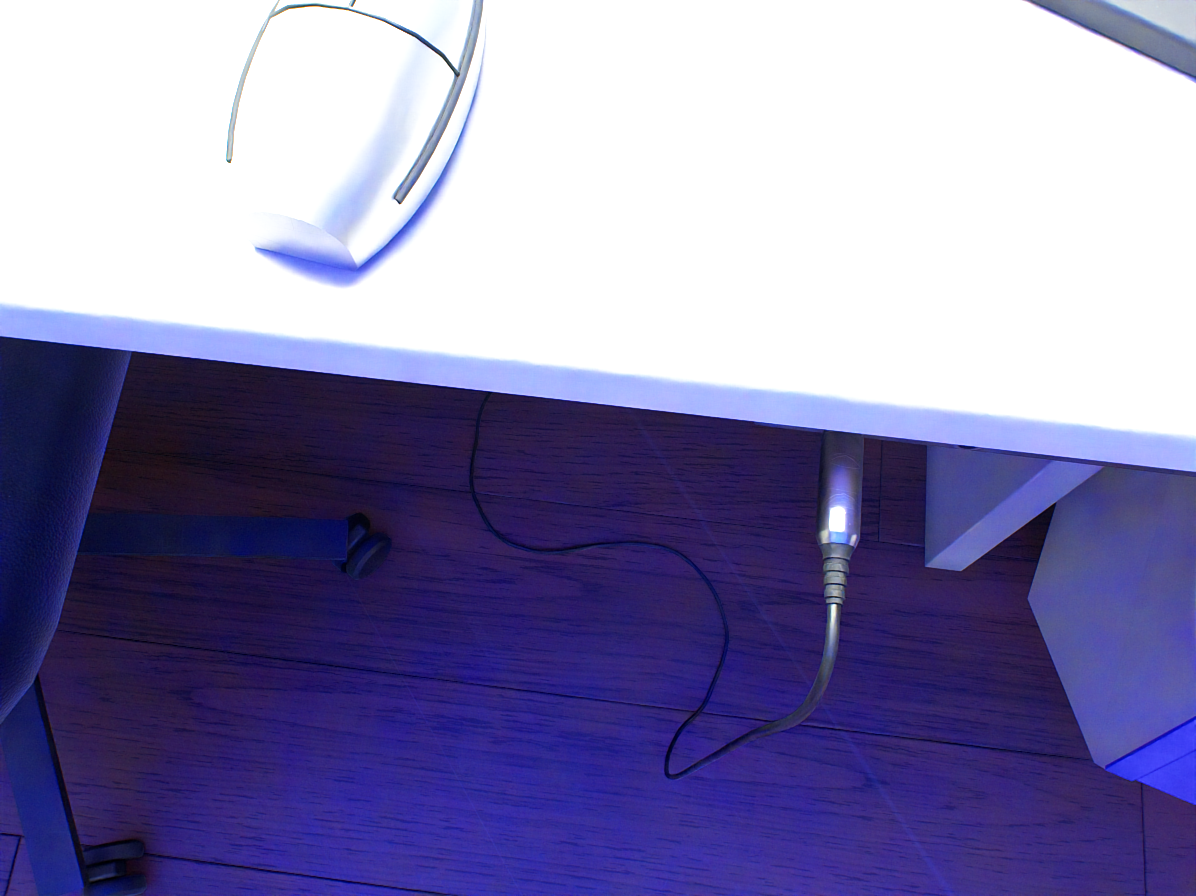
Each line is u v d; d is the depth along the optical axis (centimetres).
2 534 57.6
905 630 103.5
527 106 31.9
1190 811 98.3
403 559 105.1
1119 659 72.7
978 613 104.1
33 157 31.1
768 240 30.5
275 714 100.1
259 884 95.2
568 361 29.7
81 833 96.4
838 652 102.7
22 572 57.6
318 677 101.3
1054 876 96.3
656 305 29.8
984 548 97.6
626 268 30.1
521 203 30.8
